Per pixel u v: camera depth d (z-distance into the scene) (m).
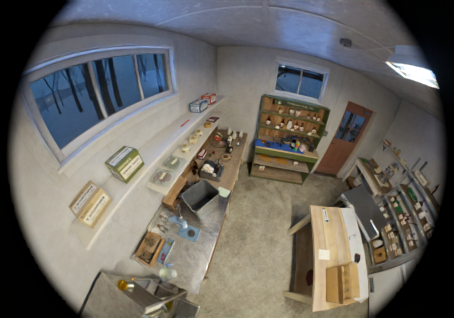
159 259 0.792
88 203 0.329
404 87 0.450
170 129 1.075
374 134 1.632
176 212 1.212
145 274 0.841
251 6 0.398
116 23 0.316
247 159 3.121
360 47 0.419
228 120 2.594
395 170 1.065
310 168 2.244
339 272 0.490
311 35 0.632
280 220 1.950
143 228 0.917
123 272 0.574
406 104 0.802
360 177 2.236
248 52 1.668
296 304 0.791
